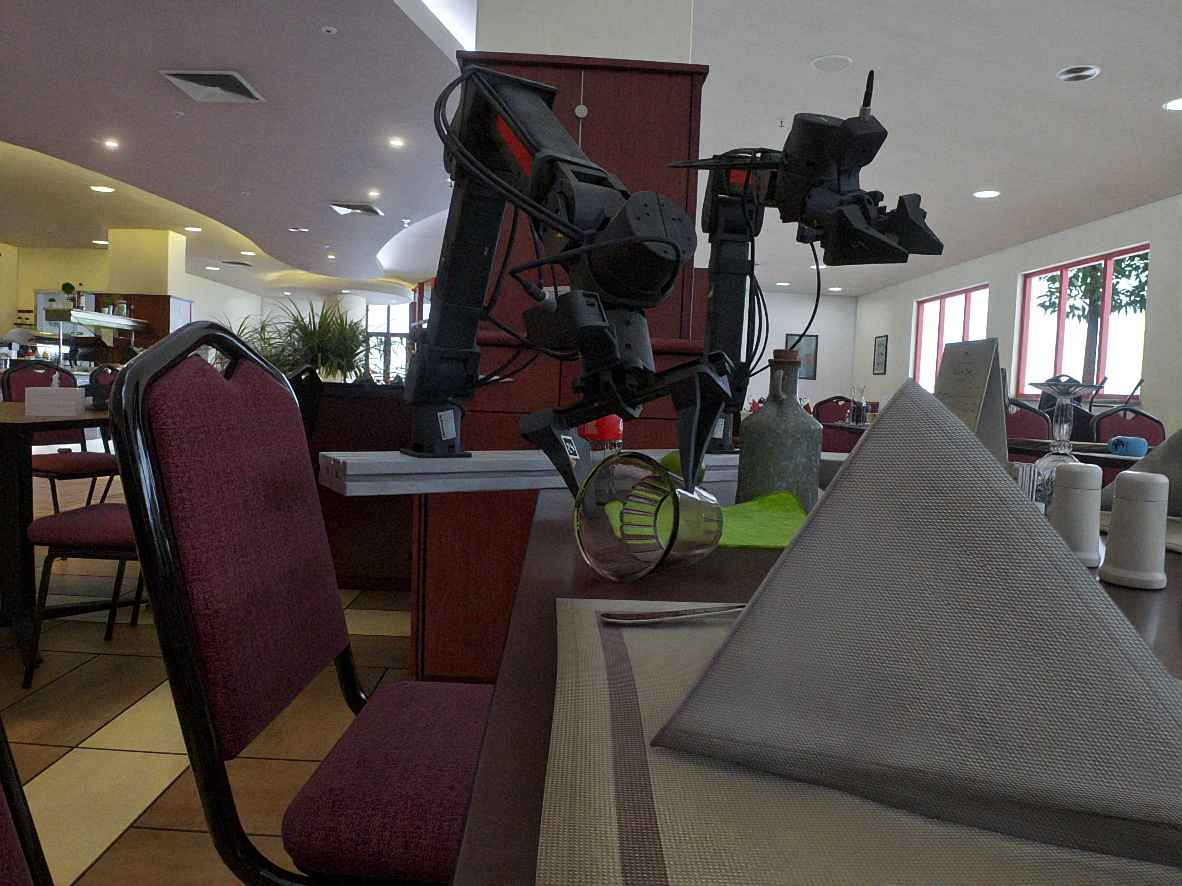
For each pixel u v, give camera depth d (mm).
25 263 10948
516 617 424
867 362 12480
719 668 259
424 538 1065
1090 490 617
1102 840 200
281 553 868
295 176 6129
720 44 3944
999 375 785
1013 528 227
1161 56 3662
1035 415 3304
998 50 3781
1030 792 206
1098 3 3233
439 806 722
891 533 246
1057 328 7654
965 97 4412
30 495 2439
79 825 1388
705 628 406
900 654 234
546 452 573
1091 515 617
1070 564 217
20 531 2394
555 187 624
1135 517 548
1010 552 227
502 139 726
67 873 1243
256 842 1386
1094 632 211
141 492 660
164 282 9523
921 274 10512
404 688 1001
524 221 2363
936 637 230
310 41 3639
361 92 4295
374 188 6454
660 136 2360
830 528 255
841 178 782
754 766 244
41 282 10981
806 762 239
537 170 636
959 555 234
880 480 252
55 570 3216
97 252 10985
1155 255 6205
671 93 2351
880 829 217
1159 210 6159
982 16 3453
